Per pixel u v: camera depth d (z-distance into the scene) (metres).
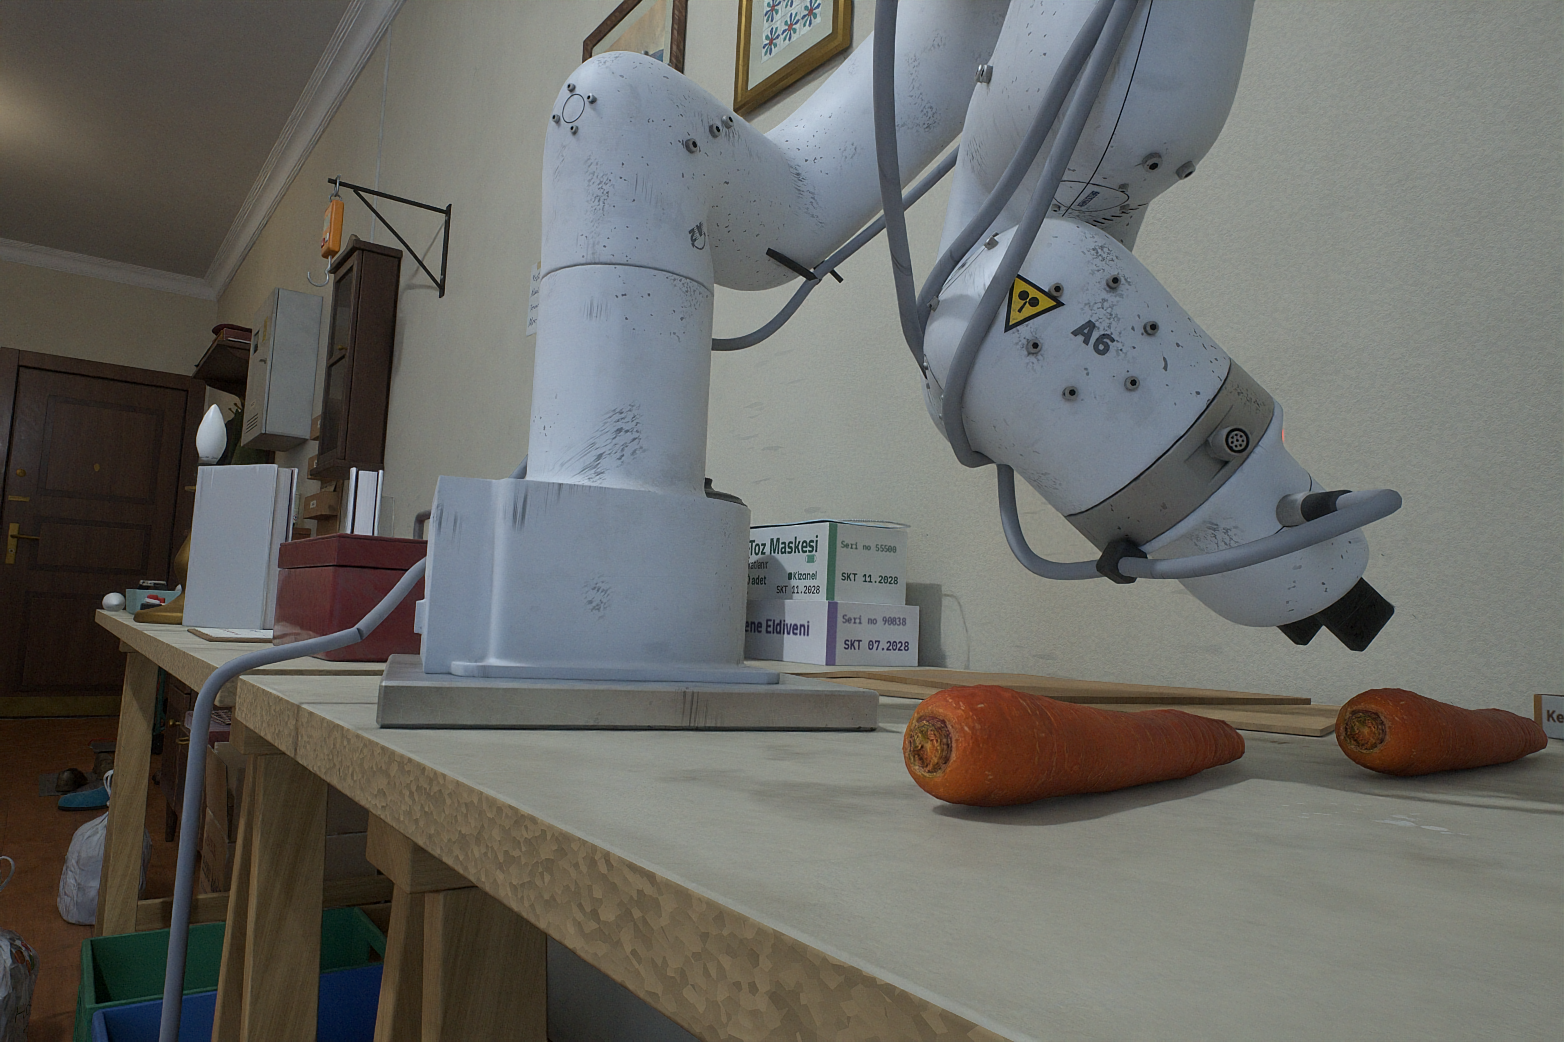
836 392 1.238
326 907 2.045
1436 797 0.289
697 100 0.456
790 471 1.299
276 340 3.754
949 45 0.494
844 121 0.521
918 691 0.587
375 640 0.684
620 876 0.177
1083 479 0.331
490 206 2.364
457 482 0.386
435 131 2.807
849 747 0.342
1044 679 0.715
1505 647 0.650
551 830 0.202
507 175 2.288
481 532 0.387
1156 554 0.357
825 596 0.977
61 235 5.835
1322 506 0.298
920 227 1.142
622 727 0.361
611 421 0.422
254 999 0.669
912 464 1.116
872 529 1.013
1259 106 0.823
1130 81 0.311
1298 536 0.278
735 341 0.529
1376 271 0.736
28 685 5.966
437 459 2.508
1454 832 0.235
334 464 2.816
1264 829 0.228
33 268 6.091
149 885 2.734
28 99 4.214
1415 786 0.310
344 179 3.747
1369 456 0.728
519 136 2.248
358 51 3.612
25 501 6.008
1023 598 0.972
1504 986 0.129
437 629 0.379
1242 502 0.319
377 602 0.686
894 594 1.025
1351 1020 0.114
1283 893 0.171
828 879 0.166
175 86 4.048
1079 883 0.171
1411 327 0.713
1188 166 0.332
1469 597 0.669
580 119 0.436
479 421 2.283
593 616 0.389
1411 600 0.697
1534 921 0.160
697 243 0.448
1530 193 0.662
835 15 1.276
